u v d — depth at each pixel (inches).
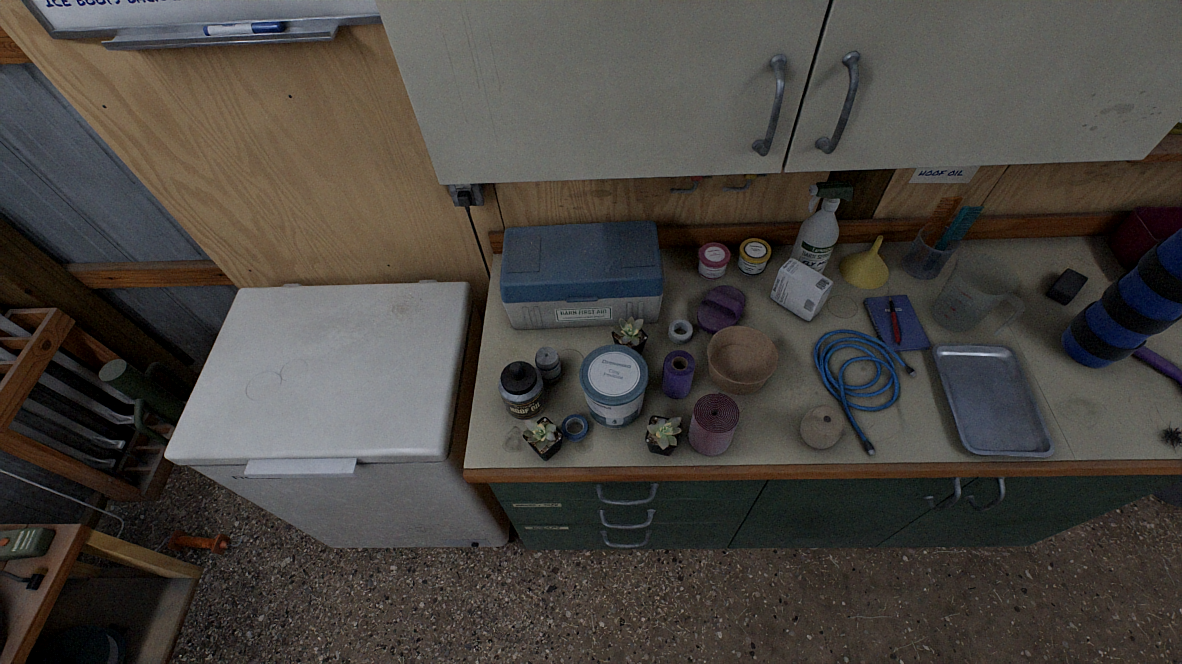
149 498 79.08
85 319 71.91
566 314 50.26
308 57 41.44
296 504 58.41
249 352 53.06
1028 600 67.93
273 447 47.44
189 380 89.11
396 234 56.66
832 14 26.83
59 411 76.10
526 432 43.50
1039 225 54.25
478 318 59.89
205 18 38.81
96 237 67.14
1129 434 44.04
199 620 71.23
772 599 69.35
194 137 47.24
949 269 54.04
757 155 33.59
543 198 52.63
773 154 33.52
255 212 54.27
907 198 52.42
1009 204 52.97
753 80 29.63
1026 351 48.62
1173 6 26.46
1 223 62.32
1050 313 50.68
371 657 67.98
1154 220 52.87
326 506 58.92
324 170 50.04
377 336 53.38
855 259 53.34
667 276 55.26
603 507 54.99
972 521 58.32
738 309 50.55
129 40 38.31
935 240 52.15
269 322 54.96
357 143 47.66
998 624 66.67
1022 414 45.28
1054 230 54.80
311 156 48.79
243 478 51.97
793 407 46.73
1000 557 70.75
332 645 68.93
